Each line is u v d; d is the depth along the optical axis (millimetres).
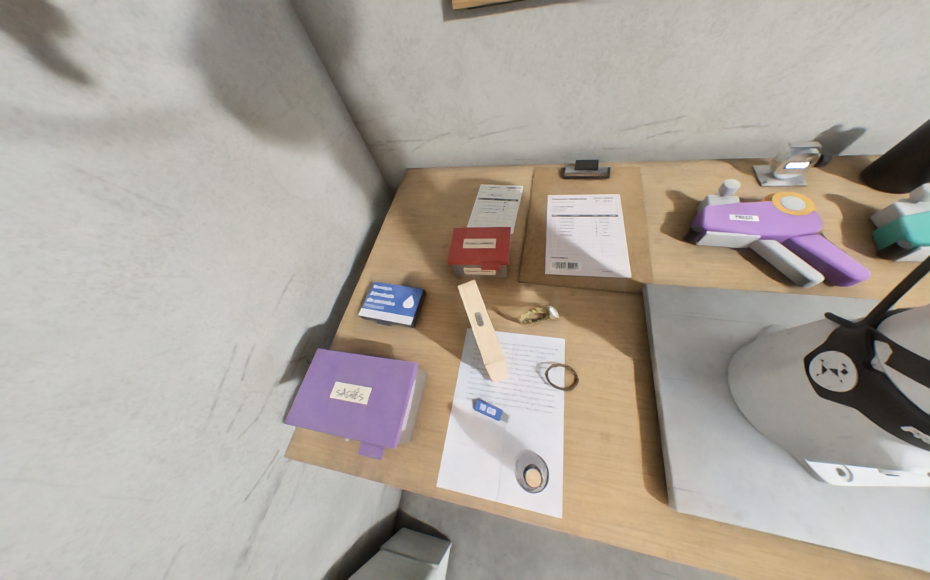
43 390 247
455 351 433
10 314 228
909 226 375
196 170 343
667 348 364
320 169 537
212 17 345
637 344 393
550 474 335
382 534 943
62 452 260
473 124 577
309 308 540
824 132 481
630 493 315
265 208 435
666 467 312
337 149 577
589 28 412
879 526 257
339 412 346
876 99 429
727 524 289
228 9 362
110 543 297
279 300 473
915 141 400
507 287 475
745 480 288
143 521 322
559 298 448
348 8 439
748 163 522
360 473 370
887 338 204
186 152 332
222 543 414
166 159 314
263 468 471
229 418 408
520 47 447
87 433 274
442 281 503
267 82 420
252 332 431
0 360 225
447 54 473
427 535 979
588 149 583
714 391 331
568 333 418
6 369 228
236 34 373
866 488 271
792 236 401
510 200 575
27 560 246
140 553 322
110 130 272
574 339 412
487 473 346
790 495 277
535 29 424
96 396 278
